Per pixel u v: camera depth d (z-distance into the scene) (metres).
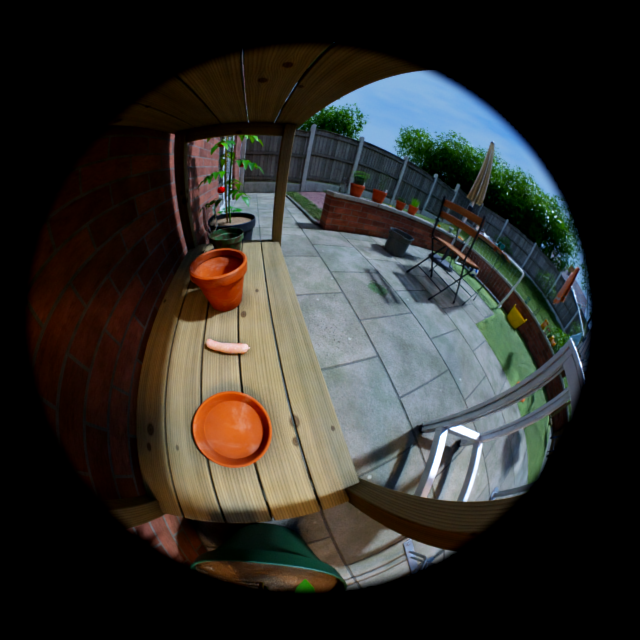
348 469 0.227
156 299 0.455
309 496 0.183
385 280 1.203
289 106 0.191
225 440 0.228
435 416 0.536
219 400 0.271
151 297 0.422
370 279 1.161
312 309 0.857
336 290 0.997
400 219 1.789
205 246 0.670
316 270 1.111
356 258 1.355
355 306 0.929
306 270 1.092
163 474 0.140
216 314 0.423
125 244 0.255
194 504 0.119
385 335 0.818
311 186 3.476
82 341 0.120
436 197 4.056
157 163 0.257
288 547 0.106
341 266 1.208
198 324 0.391
